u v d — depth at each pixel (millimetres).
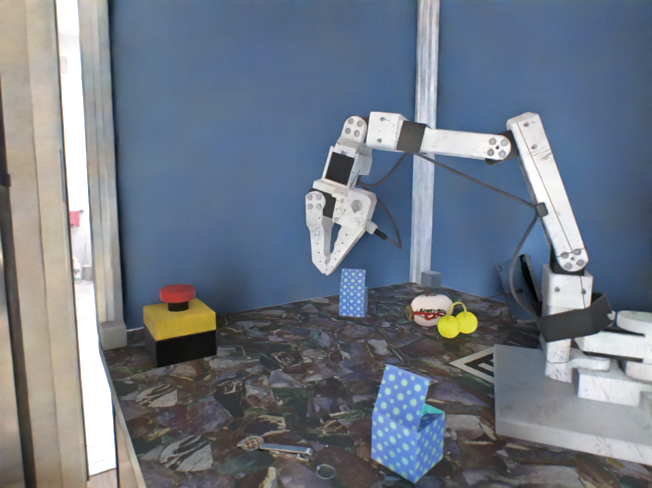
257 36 624
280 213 679
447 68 779
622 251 556
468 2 730
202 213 609
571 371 394
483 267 742
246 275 658
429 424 290
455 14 755
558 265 370
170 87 565
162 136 566
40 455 1256
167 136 570
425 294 590
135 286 568
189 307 499
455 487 280
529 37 643
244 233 648
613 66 550
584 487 280
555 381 398
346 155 422
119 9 521
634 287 547
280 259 688
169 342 459
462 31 745
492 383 426
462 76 752
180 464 301
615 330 361
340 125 724
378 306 690
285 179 677
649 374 354
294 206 692
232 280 646
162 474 291
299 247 706
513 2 661
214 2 584
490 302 714
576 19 584
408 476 286
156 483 282
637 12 523
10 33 1107
